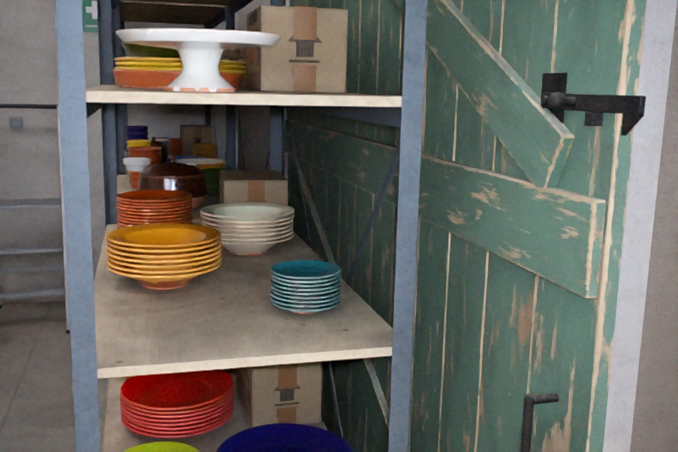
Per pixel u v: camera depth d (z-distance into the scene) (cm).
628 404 124.0
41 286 467.6
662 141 116.1
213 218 183.3
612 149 91.7
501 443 122.7
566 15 100.8
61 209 422.4
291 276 136.5
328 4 225.5
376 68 181.7
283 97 111.7
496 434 124.3
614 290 95.1
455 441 141.0
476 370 131.2
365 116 140.8
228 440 153.5
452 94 138.0
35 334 409.6
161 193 217.9
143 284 156.2
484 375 128.1
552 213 101.8
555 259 101.4
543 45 106.7
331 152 218.8
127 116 455.8
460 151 135.2
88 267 108.6
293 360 120.1
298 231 278.0
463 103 133.5
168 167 248.6
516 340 116.7
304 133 254.1
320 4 235.3
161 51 235.7
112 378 212.9
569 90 100.5
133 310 140.8
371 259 190.2
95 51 449.9
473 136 129.8
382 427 178.4
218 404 179.7
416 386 160.6
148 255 147.1
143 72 146.7
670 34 112.9
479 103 122.9
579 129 98.5
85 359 111.0
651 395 124.9
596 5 94.2
